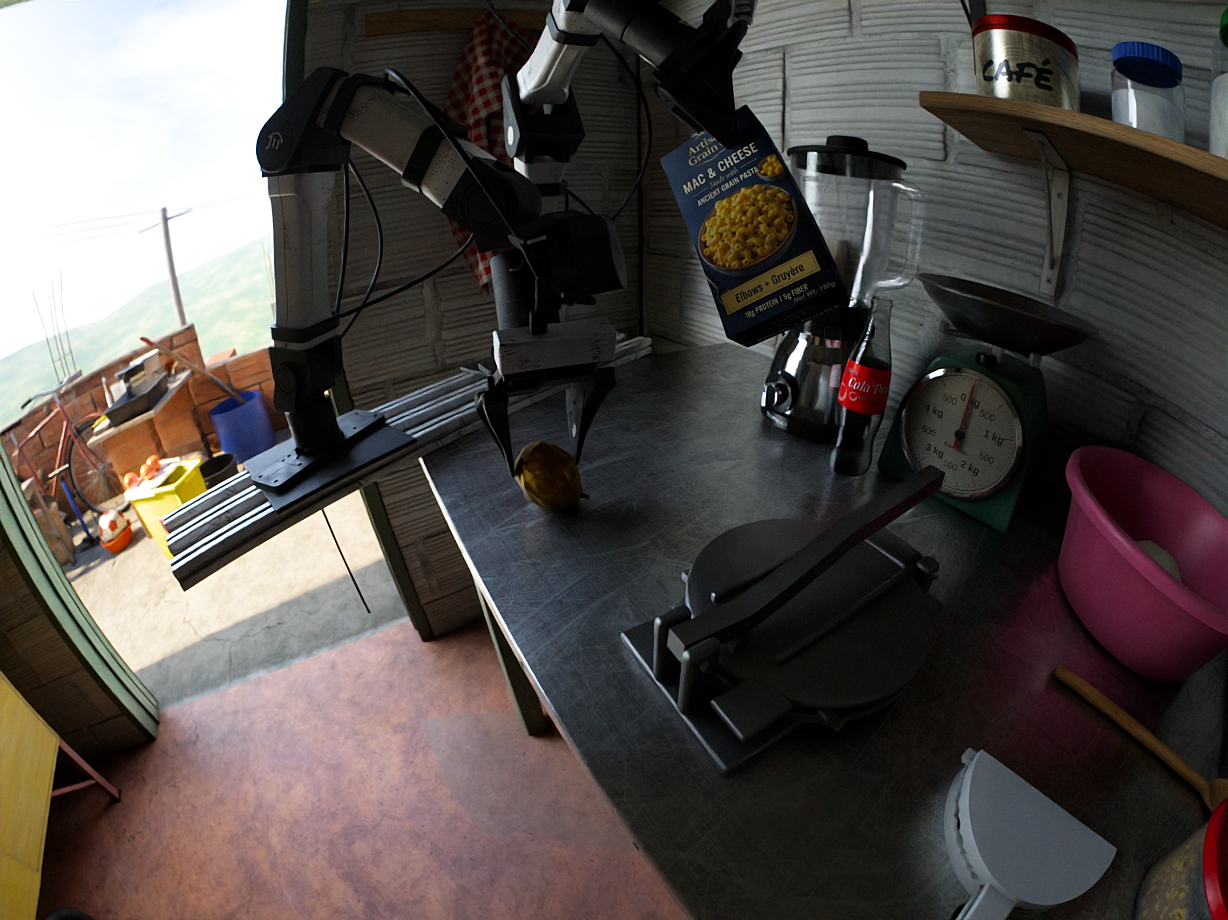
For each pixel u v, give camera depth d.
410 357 0.995
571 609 0.378
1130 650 0.254
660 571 0.414
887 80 0.489
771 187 0.340
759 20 0.596
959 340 0.588
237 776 0.907
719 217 0.372
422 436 0.589
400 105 0.311
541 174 0.560
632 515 0.484
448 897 0.765
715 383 0.800
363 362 0.939
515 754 1.085
